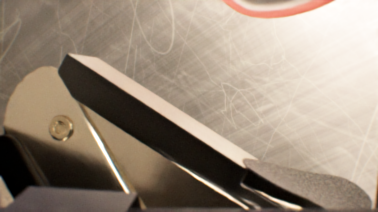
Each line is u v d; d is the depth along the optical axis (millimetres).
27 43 444
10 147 137
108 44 411
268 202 126
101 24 407
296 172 143
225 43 371
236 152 136
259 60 365
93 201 69
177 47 387
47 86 137
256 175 125
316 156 372
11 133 139
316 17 339
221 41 371
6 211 65
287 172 140
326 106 357
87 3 405
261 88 371
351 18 330
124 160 135
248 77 372
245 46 365
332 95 352
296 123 370
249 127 386
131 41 401
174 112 139
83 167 136
